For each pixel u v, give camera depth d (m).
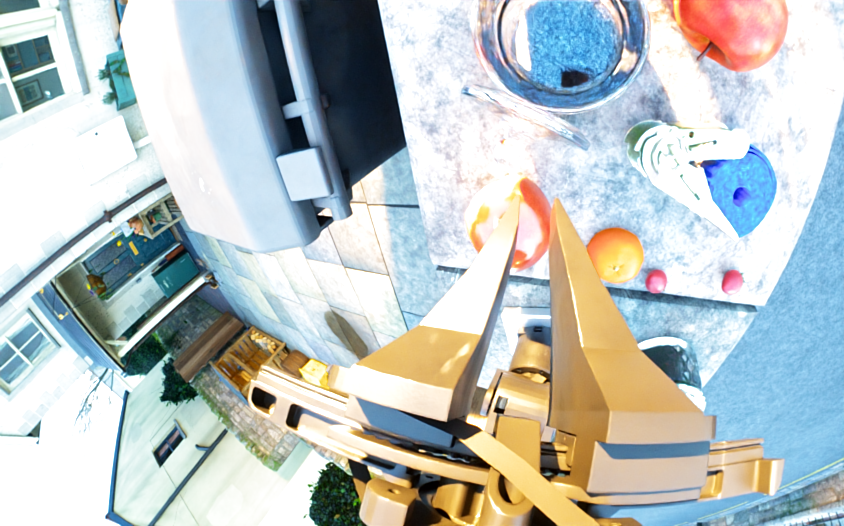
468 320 0.071
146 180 2.031
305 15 0.287
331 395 0.077
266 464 3.128
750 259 0.173
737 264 0.184
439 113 0.246
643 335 0.277
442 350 0.062
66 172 1.228
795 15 0.060
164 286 4.245
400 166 1.435
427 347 0.063
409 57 0.224
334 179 0.322
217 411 3.855
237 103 0.252
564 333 0.078
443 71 0.221
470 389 0.081
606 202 0.224
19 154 0.773
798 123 0.097
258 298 3.771
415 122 0.261
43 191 1.041
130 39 0.246
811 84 0.076
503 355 0.408
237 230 0.361
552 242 0.095
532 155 0.231
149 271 4.178
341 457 3.178
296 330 3.733
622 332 0.061
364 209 1.728
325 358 3.831
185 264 4.647
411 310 2.131
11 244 0.798
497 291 0.077
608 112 0.183
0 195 0.673
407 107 0.255
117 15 1.050
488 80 0.210
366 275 2.120
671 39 0.127
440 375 0.053
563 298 0.081
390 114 0.513
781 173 0.124
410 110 0.256
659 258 0.226
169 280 4.343
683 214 0.193
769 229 0.150
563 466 0.056
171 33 0.196
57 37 0.797
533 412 0.219
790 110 0.097
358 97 0.422
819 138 0.089
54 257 1.164
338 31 0.348
